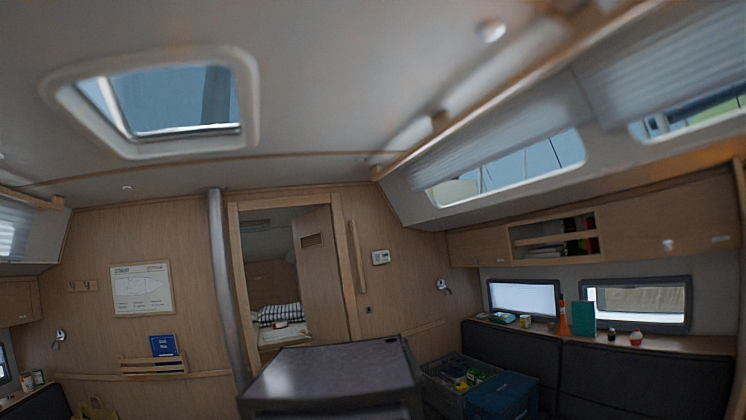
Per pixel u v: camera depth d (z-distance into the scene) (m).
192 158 0.916
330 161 1.274
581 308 1.063
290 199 1.573
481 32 0.491
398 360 1.007
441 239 1.907
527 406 0.967
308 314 1.966
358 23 0.455
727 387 0.271
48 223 0.861
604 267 1.044
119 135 0.665
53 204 0.776
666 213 0.595
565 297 1.270
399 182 1.594
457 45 0.546
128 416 0.961
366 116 0.873
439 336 1.769
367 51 0.546
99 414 0.861
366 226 1.725
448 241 1.900
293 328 2.821
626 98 0.469
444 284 1.830
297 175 1.407
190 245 1.333
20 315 0.668
